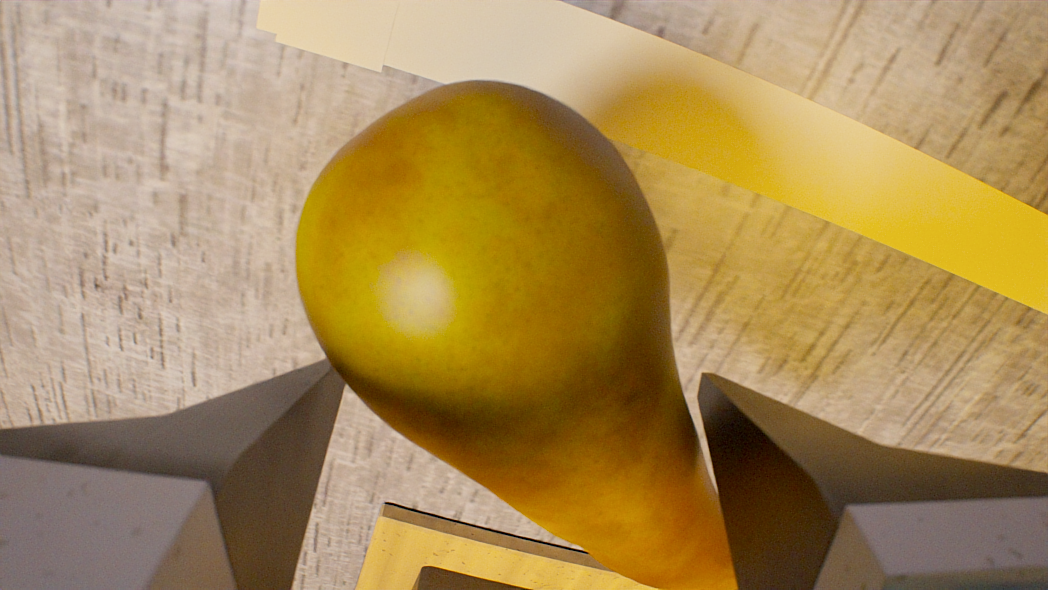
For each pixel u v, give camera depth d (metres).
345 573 0.325
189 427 0.086
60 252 0.225
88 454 0.075
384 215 0.087
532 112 0.094
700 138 0.187
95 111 0.193
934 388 0.234
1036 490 0.075
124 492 0.066
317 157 0.199
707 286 0.215
